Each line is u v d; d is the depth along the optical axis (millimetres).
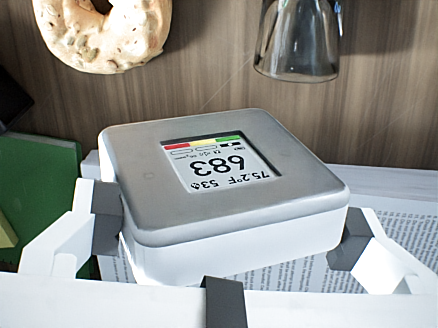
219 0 291
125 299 105
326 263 354
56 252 122
